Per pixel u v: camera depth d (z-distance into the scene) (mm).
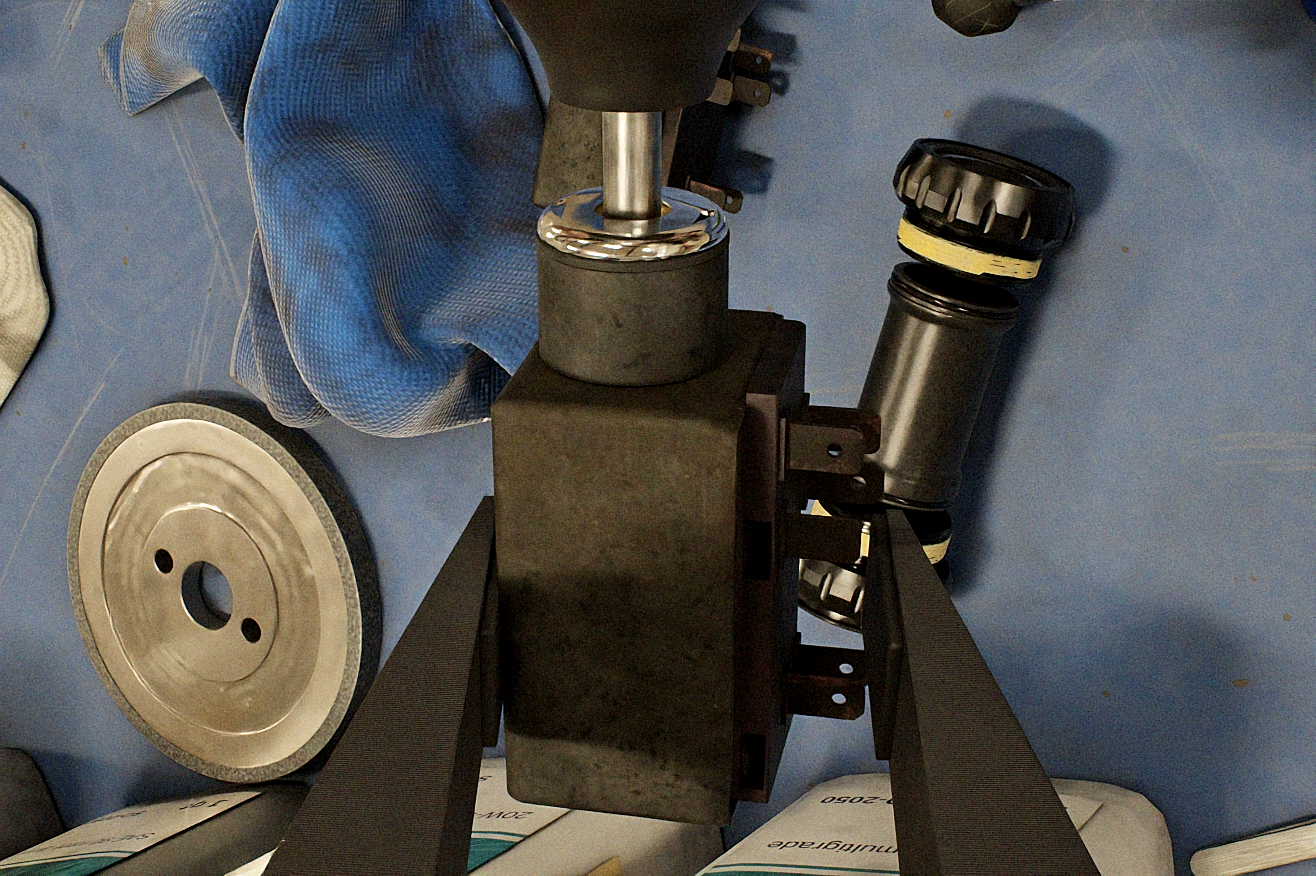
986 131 507
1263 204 475
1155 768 510
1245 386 484
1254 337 481
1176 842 510
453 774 233
